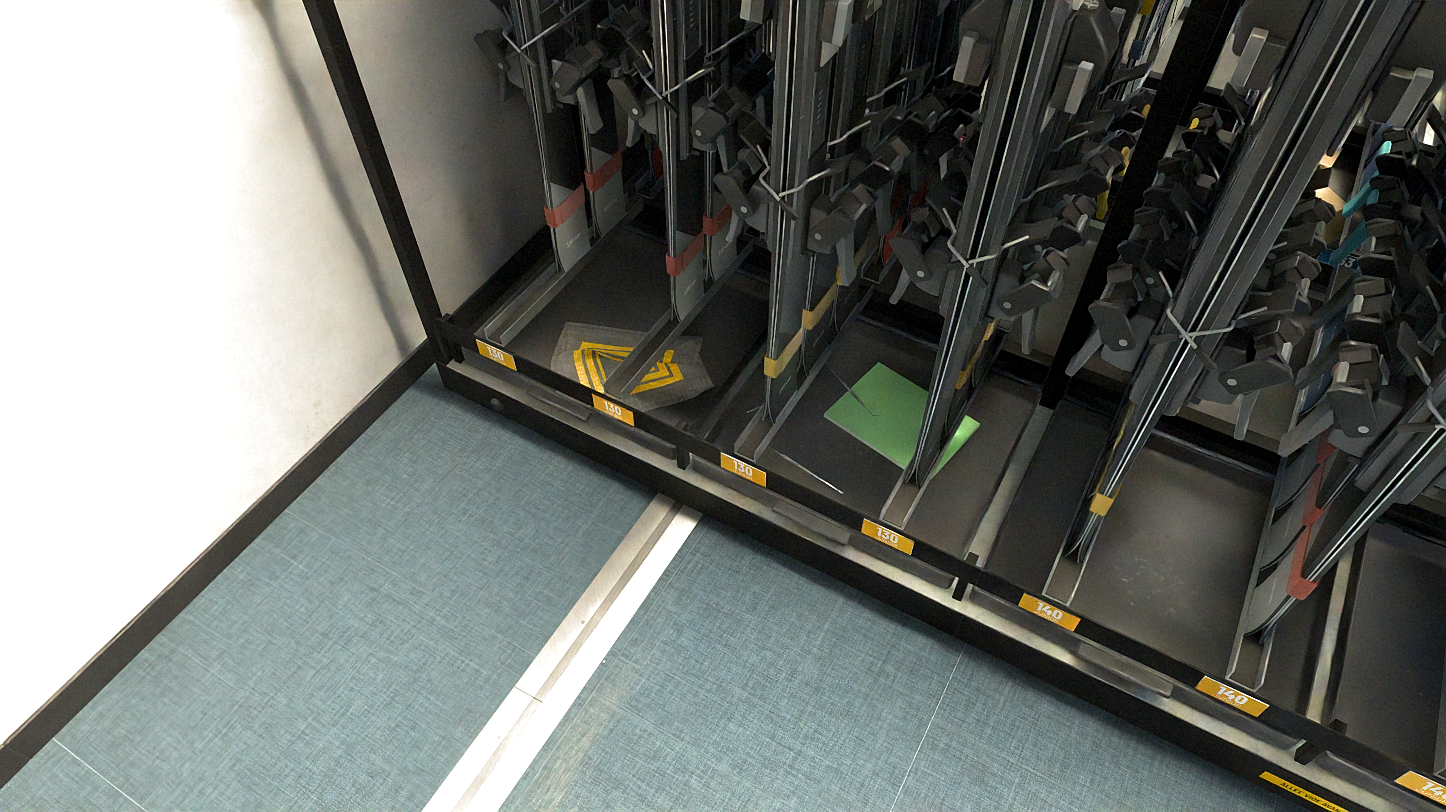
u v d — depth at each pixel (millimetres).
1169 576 1551
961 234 1161
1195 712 1414
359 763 1506
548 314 1945
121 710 1565
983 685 1572
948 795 1463
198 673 1604
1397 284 1160
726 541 1750
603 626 1642
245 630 1652
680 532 1761
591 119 1559
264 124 1447
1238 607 1515
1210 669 1451
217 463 1625
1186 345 1105
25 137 1160
